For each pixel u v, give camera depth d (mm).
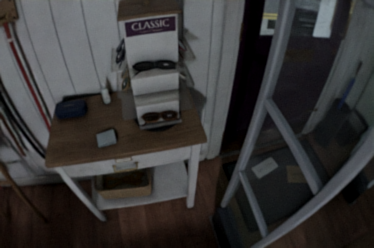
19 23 709
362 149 273
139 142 892
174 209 1484
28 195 1466
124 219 1420
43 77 945
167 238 1334
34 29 761
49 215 1376
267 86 585
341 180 329
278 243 1257
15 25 707
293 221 505
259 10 962
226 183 1620
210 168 1714
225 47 1065
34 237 1221
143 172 1435
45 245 1196
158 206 1499
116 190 1200
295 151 497
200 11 920
